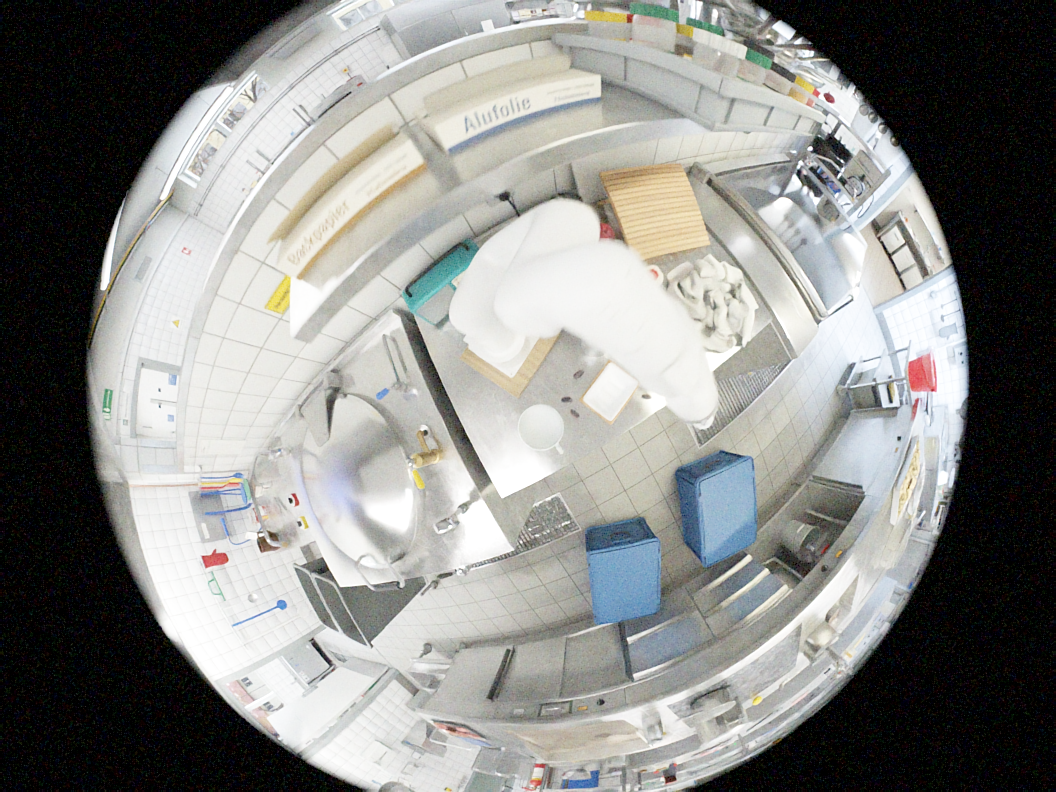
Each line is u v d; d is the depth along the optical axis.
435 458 0.638
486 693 0.673
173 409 1.071
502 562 1.429
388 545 0.620
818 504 0.775
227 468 0.732
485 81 0.165
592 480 1.412
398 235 0.230
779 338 0.546
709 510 0.967
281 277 0.393
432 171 0.230
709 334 0.556
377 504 0.632
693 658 0.468
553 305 0.171
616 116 0.197
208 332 0.289
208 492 0.854
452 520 0.509
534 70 0.165
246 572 0.825
